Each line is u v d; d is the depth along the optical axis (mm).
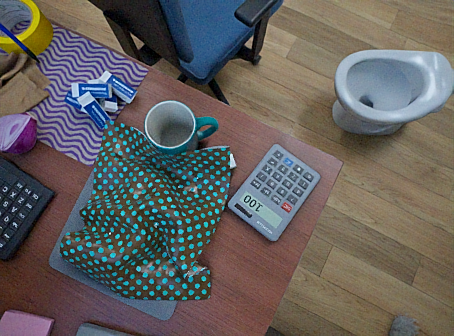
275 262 481
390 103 1156
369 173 1269
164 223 448
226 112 543
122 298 466
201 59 881
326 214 1229
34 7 542
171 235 444
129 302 464
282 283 474
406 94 1106
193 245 449
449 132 1312
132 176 487
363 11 1465
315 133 1312
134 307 462
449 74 971
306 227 494
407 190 1250
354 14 1460
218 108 545
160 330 458
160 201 442
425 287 1158
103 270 434
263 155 524
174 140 524
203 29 900
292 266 480
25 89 539
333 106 1330
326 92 1358
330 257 1189
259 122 538
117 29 764
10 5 555
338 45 1417
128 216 429
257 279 475
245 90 1362
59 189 511
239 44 907
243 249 486
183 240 441
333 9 1467
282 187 495
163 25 592
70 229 491
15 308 466
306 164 520
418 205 1235
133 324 460
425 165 1276
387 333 1120
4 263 482
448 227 1213
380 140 1303
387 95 1174
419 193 1247
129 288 452
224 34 902
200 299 467
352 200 1242
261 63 1394
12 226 475
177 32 634
